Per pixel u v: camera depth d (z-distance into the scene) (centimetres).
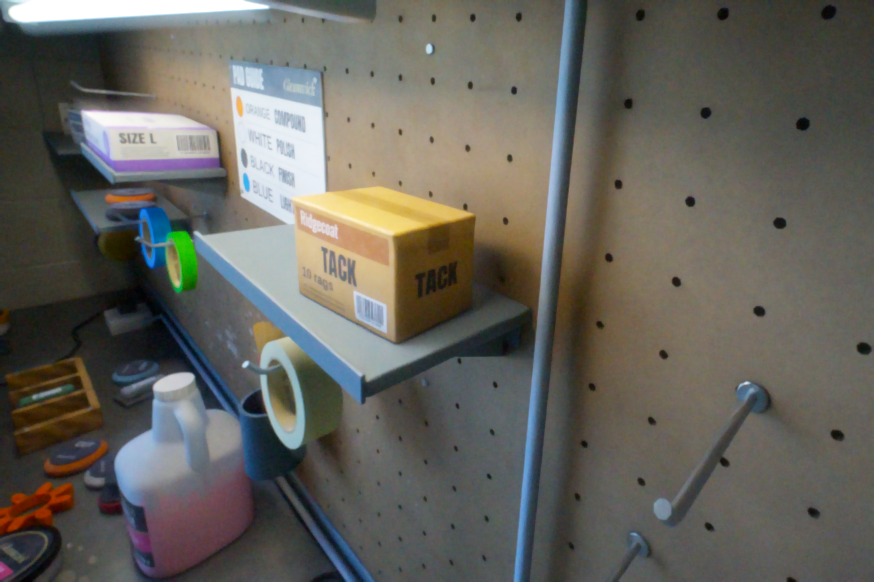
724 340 25.3
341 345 26.9
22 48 119.8
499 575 42.7
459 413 42.7
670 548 29.8
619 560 32.8
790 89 21.4
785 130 21.8
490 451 40.6
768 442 24.6
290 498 76.8
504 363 37.5
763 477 25.1
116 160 64.8
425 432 47.2
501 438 39.3
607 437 31.7
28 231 128.2
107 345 117.5
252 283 32.3
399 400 49.8
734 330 24.9
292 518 78.3
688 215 25.5
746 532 26.2
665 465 29.1
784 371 23.5
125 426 93.1
